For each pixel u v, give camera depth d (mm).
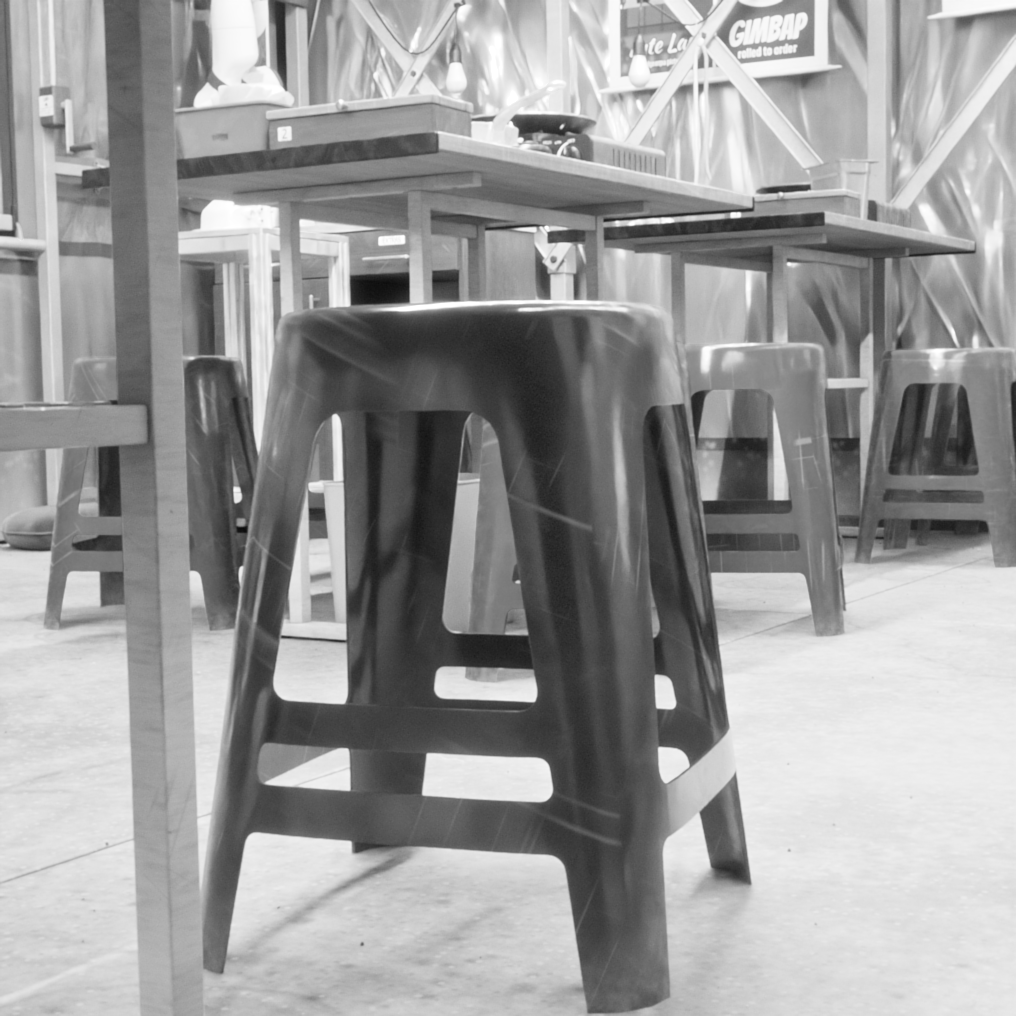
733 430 5193
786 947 1242
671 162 5248
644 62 4799
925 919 1300
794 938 1262
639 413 1189
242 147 2591
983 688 2250
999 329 5888
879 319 4576
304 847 1535
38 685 2403
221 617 2916
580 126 3178
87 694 2325
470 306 1152
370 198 2904
